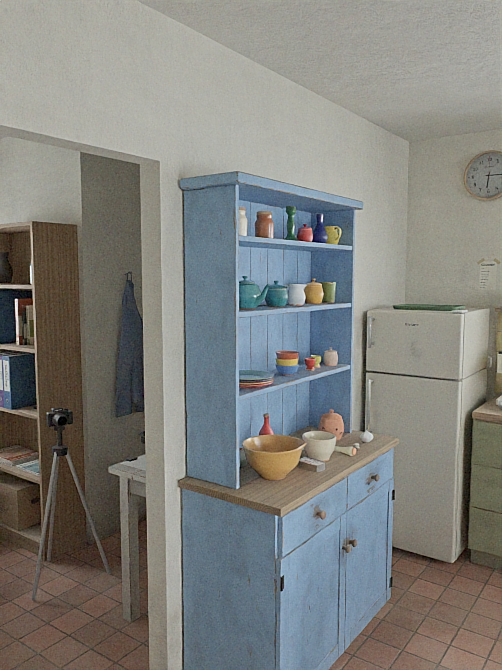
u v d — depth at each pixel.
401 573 3.189
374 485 2.560
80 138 1.740
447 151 3.726
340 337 2.799
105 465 3.599
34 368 3.513
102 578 3.139
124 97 1.869
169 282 2.087
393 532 3.408
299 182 2.771
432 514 3.258
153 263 2.072
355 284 3.333
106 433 3.591
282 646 1.985
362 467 2.444
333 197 2.472
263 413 2.594
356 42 2.226
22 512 3.510
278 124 2.597
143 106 1.937
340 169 3.102
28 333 3.420
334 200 2.481
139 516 3.864
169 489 2.151
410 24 2.068
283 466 2.112
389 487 2.707
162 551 2.165
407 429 3.305
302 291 2.486
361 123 3.276
